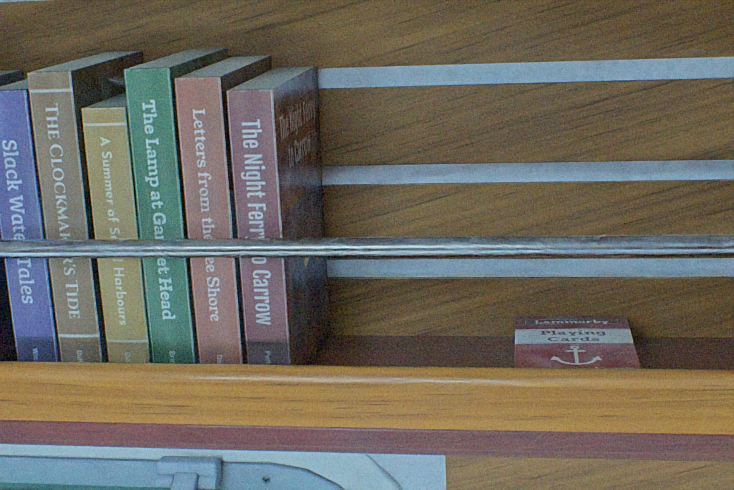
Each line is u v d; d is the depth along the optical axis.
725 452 0.557
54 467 0.775
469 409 0.572
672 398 0.555
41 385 0.605
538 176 0.683
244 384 0.587
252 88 0.590
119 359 0.635
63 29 0.701
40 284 0.629
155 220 0.607
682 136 0.661
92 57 0.668
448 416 0.575
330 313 0.721
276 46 0.684
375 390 0.577
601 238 0.550
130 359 0.634
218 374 0.589
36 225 0.621
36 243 0.595
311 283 0.672
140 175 0.603
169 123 0.593
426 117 0.681
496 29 0.662
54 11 0.699
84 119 0.603
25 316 0.635
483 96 0.673
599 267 0.692
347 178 0.701
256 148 0.591
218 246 0.579
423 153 0.686
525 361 0.610
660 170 0.672
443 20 0.665
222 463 0.757
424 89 0.677
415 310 0.712
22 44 0.707
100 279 0.625
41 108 0.601
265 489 0.755
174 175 0.600
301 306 0.646
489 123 0.676
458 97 0.675
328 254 0.571
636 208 0.675
